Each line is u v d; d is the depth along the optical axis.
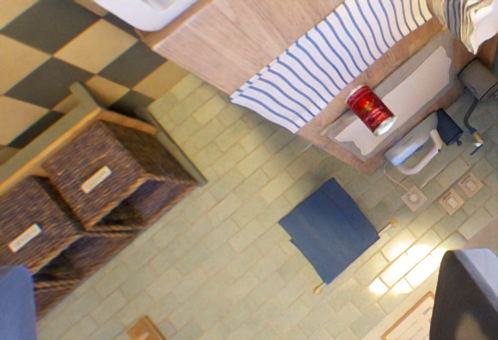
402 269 2.099
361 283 2.088
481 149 2.176
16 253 1.704
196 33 0.635
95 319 2.047
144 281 2.071
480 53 1.819
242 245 2.099
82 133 1.768
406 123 1.821
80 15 1.572
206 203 2.121
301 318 2.064
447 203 2.128
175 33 0.608
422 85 1.569
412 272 2.098
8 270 0.056
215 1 0.615
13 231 1.713
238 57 0.744
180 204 2.118
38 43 1.543
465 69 1.792
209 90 2.187
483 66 1.802
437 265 2.104
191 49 0.653
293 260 2.095
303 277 2.086
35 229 1.703
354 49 1.009
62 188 1.739
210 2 0.612
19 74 1.581
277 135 2.166
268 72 0.834
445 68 1.604
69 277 1.949
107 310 2.053
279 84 0.897
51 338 2.034
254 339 2.049
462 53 1.640
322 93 1.067
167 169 1.923
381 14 0.971
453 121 2.068
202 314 2.059
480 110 2.200
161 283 2.072
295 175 2.144
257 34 0.732
